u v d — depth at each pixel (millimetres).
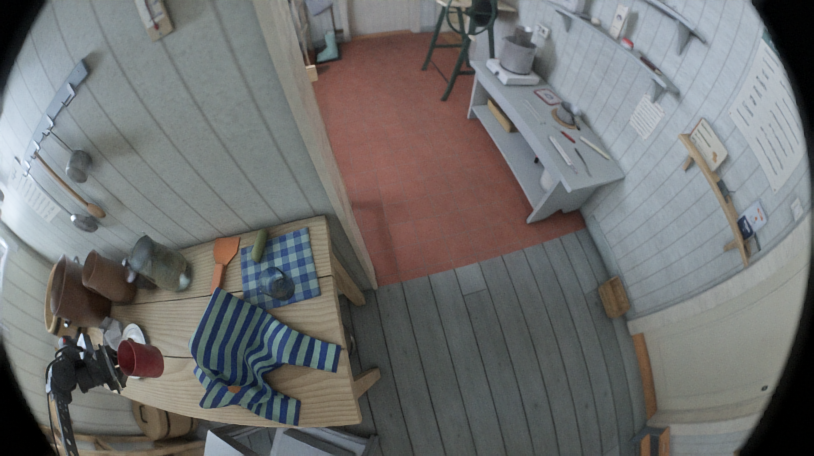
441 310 1259
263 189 503
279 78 297
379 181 1685
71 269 312
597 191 1310
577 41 1048
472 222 1508
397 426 964
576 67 1157
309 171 496
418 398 1037
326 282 545
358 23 2916
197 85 264
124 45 144
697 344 556
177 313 494
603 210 1285
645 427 674
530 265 1352
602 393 909
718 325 433
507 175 1682
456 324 1218
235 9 199
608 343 1057
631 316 1070
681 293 693
